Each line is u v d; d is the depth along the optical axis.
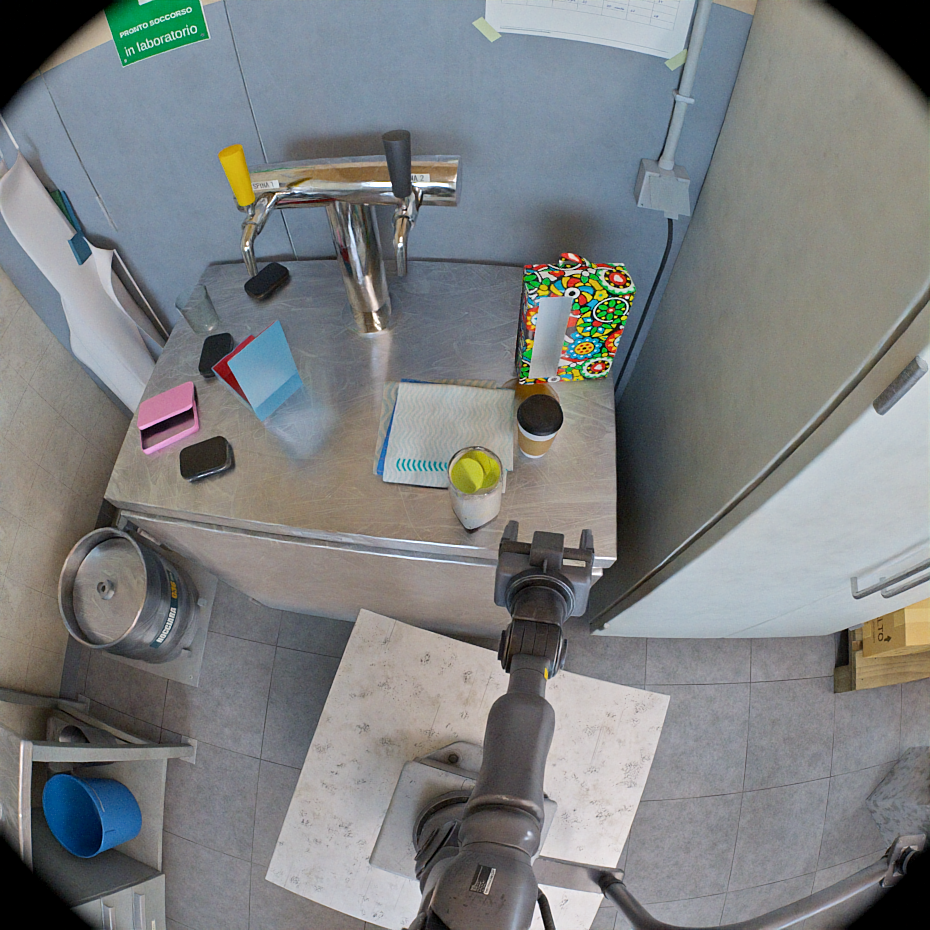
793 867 1.185
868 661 1.378
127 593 1.336
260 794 1.372
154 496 0.797
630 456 1.263
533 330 0.753
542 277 0.693
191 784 1.366
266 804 1.358
